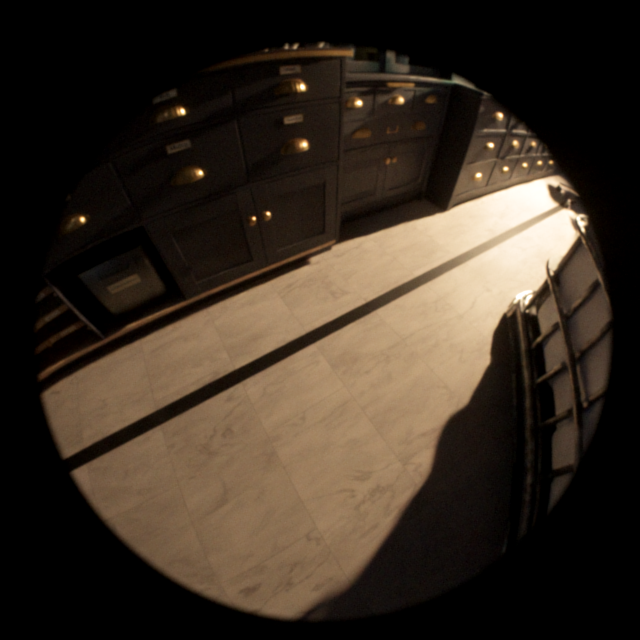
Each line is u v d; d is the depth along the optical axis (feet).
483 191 5.906
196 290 3.489
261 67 1.993
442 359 3.327
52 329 2.800
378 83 3.219
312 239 4.004
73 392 3.029
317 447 2.718
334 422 2.872
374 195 4.859
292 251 3.956
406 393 3.063
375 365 3.285
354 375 3.205
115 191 2.116
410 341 3.493
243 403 3.003
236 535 2.226
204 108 2.044
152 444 2.703
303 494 2.453
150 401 3.000
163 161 2.191
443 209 5.488
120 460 2.578
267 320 3.718
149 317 3.353
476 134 4.123
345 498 2.430
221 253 3.332
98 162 1.825
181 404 2.987
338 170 3.347
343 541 2.208
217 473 2.555
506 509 2.283
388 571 2.044
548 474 1.913
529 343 3.002
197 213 2.758
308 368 3.265
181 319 3.741
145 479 2.482
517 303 3.426
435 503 2.375
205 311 3.826
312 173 3.179
